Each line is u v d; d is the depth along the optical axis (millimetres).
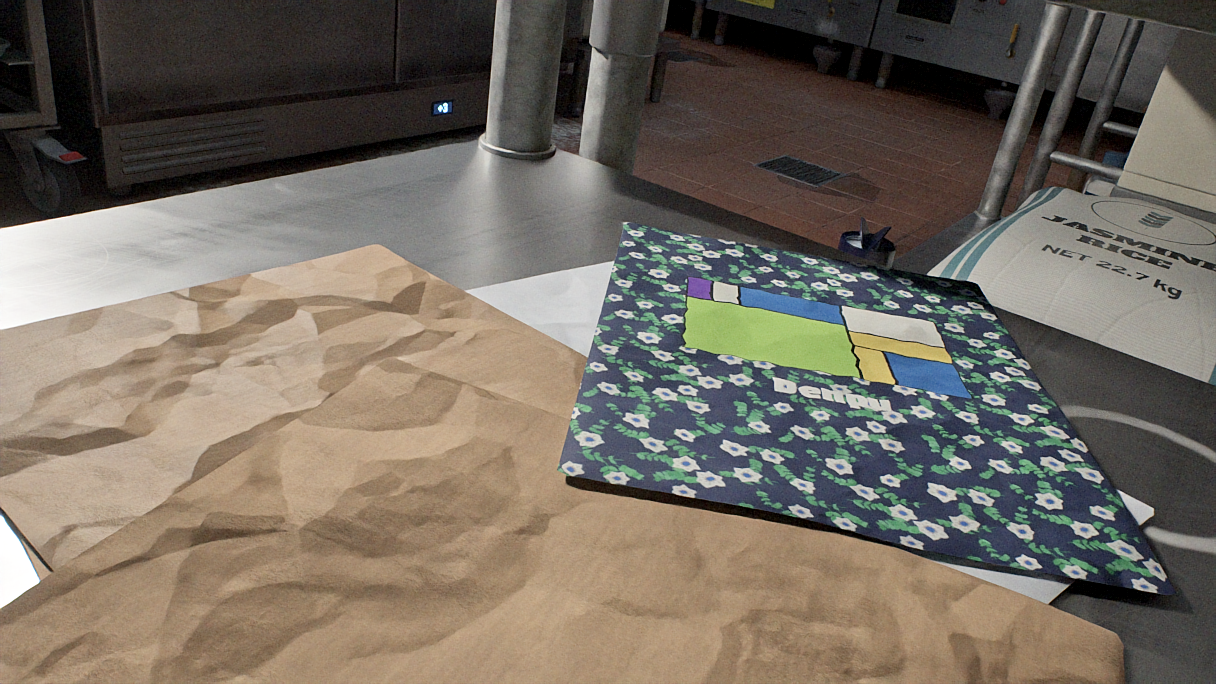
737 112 3142
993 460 335
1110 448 362
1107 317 1132
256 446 281
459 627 228
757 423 335
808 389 364
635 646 230
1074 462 339
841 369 383
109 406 292
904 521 294
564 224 493
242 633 217
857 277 482
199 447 279
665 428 317
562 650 226
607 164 669
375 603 231
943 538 289
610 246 475
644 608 242
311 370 326
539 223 489
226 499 258
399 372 328
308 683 207
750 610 247
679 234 500
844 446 331
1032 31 3465
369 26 1985
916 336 427
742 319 413
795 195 2402
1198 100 1574
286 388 315
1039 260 1198
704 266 464
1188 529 320
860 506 296
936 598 263
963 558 285
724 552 266
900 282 484
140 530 242
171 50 1665
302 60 1887
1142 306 1129
